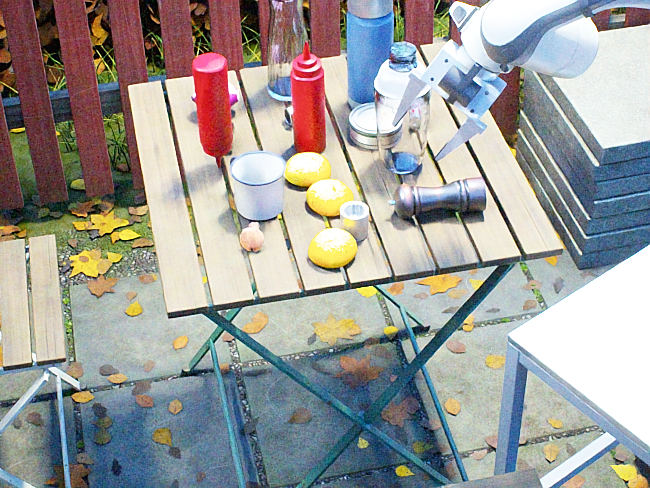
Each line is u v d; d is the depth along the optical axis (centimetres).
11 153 307.2
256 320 294.0
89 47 293.5
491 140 222.1
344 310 296.1
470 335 288.9
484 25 168.2
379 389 277.1
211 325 293.4
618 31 317.4
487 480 200.4
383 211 208.2
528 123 323.9
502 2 166.7
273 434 268.4
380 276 196.4
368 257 199.8
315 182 212.1
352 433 224.0
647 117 289.3
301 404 274.5
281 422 270.8
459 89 183.8
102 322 294.9
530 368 196.3
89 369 283.7
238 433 268.8
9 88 361.7
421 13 306.6
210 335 291.0
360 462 262.1
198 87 205.1
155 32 368.5
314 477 228.7
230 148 214.4
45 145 307.9
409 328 278.5
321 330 291.2
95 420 272.4
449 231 204.0
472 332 289.6
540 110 314.2
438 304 296.7
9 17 284.1
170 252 201.7
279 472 260.7
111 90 304.6
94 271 308.2
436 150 220.2
